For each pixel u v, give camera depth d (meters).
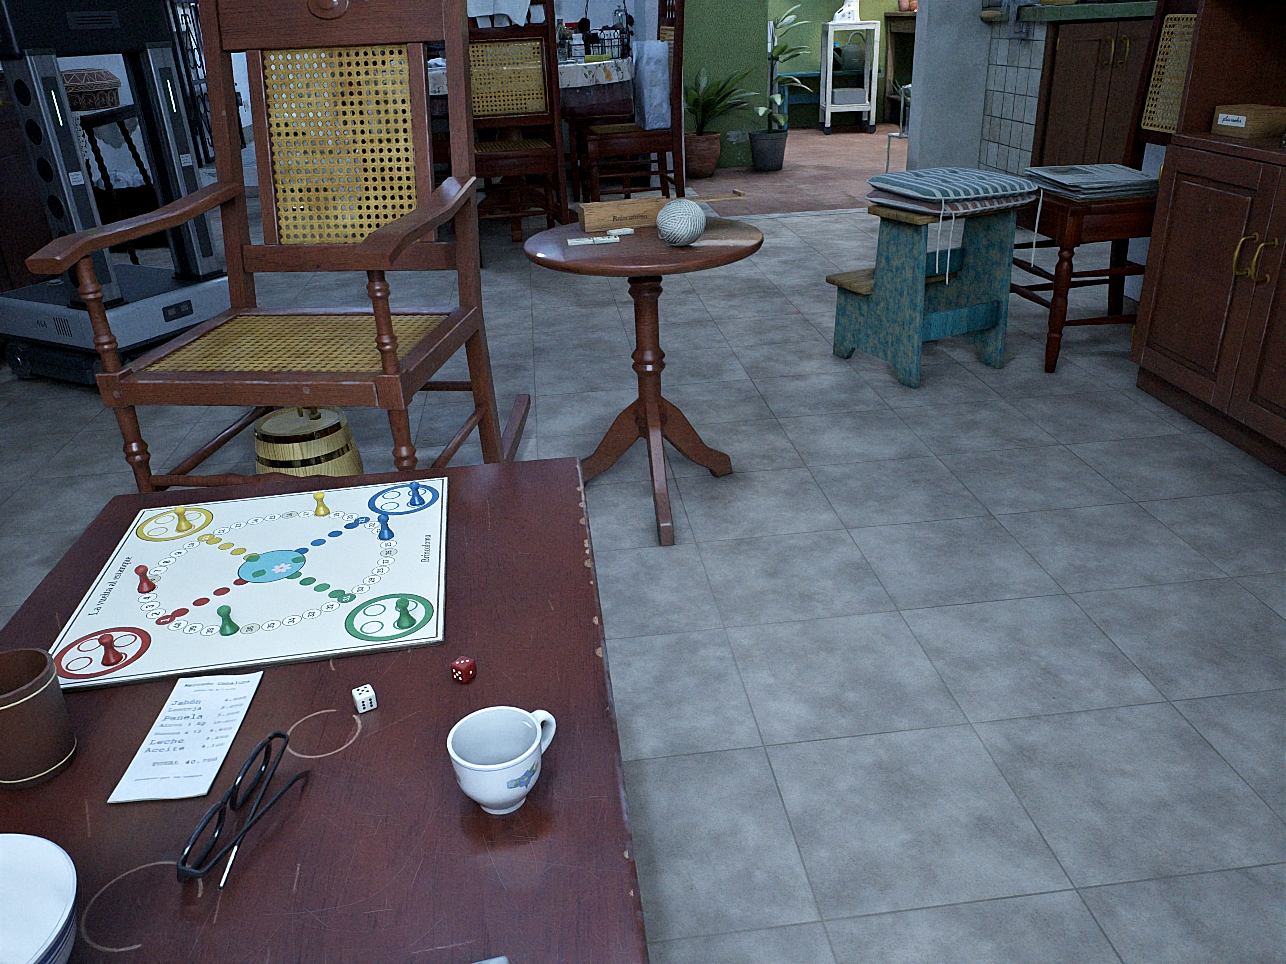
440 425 2.588
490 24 3.883
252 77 1.951
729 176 6.184
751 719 1.469
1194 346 2.325
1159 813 1.268
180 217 1.821
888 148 5.390
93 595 0.998
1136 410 2.480
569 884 0.648
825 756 1.390
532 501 1.161
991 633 1.641
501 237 4.768
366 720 0.809
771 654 1.614
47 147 2.592
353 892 0.649
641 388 2.022
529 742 0.726
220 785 0.747
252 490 1.222
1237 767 1.336
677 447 2.126
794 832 1.265
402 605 0.912
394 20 1.888
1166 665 1.544
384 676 0.863
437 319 1.932
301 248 2.015
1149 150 2.978
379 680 0.858
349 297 3.843
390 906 0.638
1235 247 2.159
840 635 1.654
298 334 1.879
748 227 1.949
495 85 3.971
